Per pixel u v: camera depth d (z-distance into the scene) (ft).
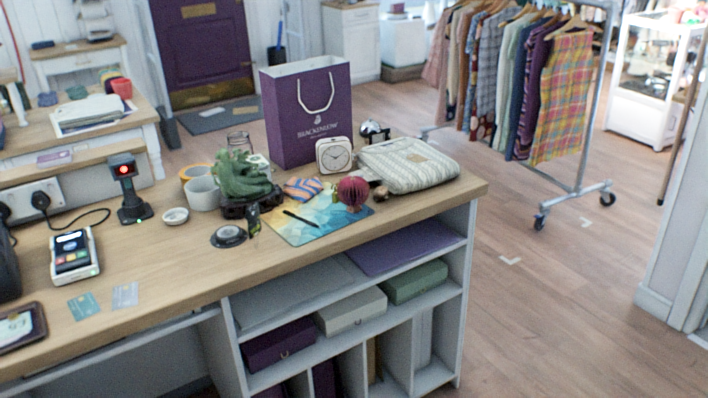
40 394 5.351
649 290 7.415
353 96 16.383
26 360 3.166
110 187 4.897
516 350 7.001
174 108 15.668
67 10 13.067
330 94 5.232
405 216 4.490
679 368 6.574
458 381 6.430
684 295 6.912
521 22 9.343
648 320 7.364
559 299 7.850
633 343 6.998
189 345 6.156
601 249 8.907
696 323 7.045
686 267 6.837
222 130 14.327
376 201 4.695
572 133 9.732
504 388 6.461
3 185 4.293
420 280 5.417
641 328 7.234
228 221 4.491
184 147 13.382
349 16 16.058
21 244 4.288
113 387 5.817
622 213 9.881
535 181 11.120
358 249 5.140
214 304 4.056
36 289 3.755
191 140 13.800
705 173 6.258
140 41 14.354
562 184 9.850
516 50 9.283
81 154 4.688
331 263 4.941
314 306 4.491
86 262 3.816
